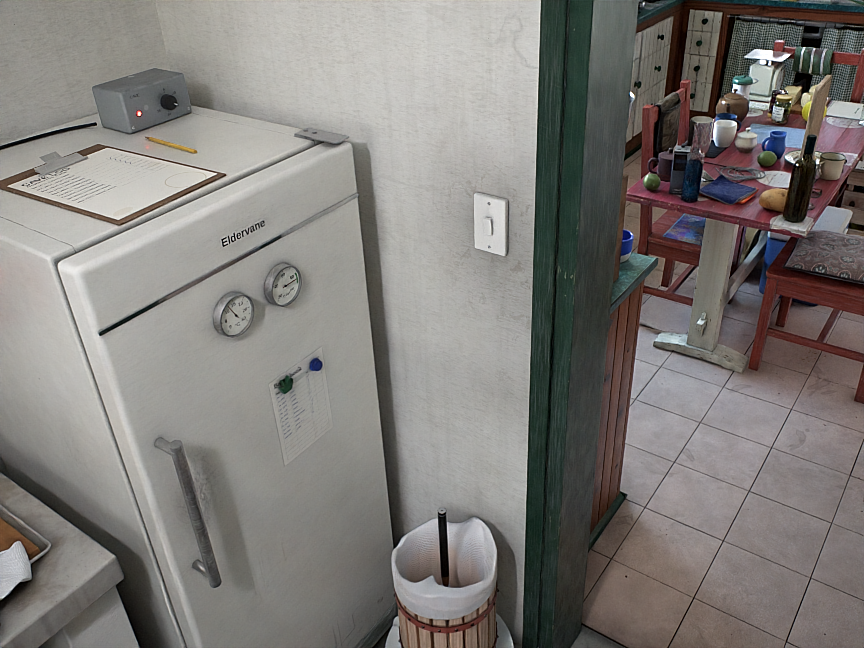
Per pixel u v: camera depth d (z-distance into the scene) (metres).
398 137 1.539
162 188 1.311
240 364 1.411
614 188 1.465
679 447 2.840
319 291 1.533
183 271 1.245
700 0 5.236
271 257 1.398
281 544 1.670
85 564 1.349
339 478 1.779
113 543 1.559
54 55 1.631
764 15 5.084
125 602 1.702
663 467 2.758
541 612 1.979
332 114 1.617
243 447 1.482
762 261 3.972
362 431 1.801
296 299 1.485
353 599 1.990
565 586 1.959
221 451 1.436
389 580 2.121
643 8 4.891
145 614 1.655
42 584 1.317
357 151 1.623
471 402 1.776
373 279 1.779
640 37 4.838
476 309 1.631
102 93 1.563
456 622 1.744
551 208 1.384
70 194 1.307
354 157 1.636
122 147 1.510
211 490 1.444
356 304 1.643
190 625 1.515
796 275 2.950
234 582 1.577
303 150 1.478
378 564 2.045
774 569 2.367
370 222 1.698
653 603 2.286
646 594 2.313
